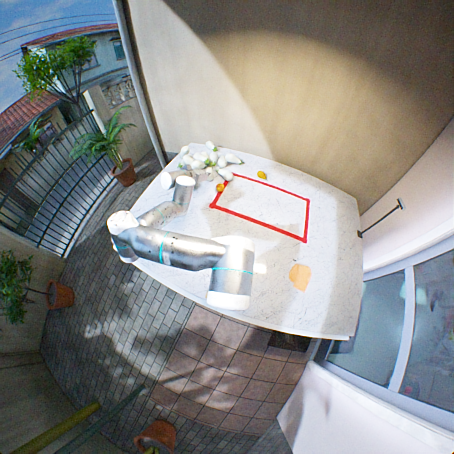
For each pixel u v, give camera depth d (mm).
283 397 707
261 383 844
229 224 896
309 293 682
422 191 349
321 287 692
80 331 913
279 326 608
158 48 483
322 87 504
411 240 434
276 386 804
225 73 674
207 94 885
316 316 611
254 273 754
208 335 1149
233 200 984
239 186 1046
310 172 1175
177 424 474
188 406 660
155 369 887
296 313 633
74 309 1050
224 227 887
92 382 541
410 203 476
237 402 716
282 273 749
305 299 668
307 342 1046
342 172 971
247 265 359
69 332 843
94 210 1882
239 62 565
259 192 1021
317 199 1008
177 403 669
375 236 875
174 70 697
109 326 1063
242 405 690
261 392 778
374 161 682
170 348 1049
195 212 938
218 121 1116
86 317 1044
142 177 2195
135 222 384
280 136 1020
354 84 354
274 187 1049
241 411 639
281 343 1078
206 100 943
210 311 1278
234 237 385
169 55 556
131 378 759
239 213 934
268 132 1037
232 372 934
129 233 359
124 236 361
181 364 961
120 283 1353
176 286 717
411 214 461
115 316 1141
